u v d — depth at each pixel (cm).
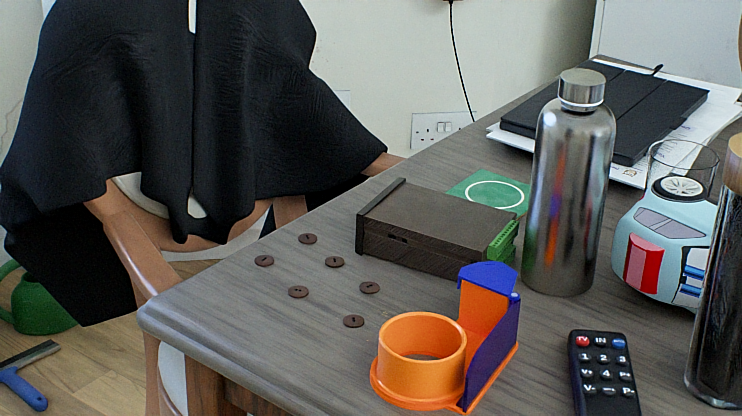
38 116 132.5
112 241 139.3
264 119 156.8
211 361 101.3
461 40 240.8
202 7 146.9
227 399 109.8
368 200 125.7
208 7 147.5
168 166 141.3
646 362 100.7
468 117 249.1
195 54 146.0
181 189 144.4
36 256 157.3
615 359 97.0
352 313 106.0
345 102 242.7
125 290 161.0
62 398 211.0
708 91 146.9
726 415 94.6
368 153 159.6
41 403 206.4
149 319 106.0
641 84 148.3
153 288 130.1
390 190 117.7
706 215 103.7
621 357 96.7
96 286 161.5
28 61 228.3
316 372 97.8
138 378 216.9
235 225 157.0
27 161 133.4
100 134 135.5
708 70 236.2
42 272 159.1
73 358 221.9
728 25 230.0
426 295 109.1
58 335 228.4
